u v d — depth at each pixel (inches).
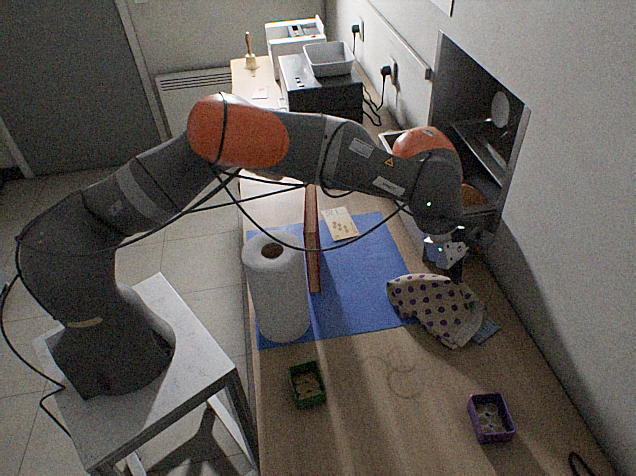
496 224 42.82
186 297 92.91
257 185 58.22
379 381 36.98
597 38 26.96
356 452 32.89
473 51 42.05
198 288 94.60
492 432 33.10
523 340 39.22
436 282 40.46
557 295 34.94
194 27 110.70
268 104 75.26
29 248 33.31
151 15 107.32
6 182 127.89
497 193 49.06
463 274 45.21
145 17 107.38
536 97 33.70
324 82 64.59
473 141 51.86
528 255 38.14
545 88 32.49
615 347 29.51
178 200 34.27
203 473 67.18
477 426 32.74
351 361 38.48
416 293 41.61
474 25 41.13
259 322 39.60
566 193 31.99
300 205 54.72
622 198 26.96
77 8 103.77
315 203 41.36
